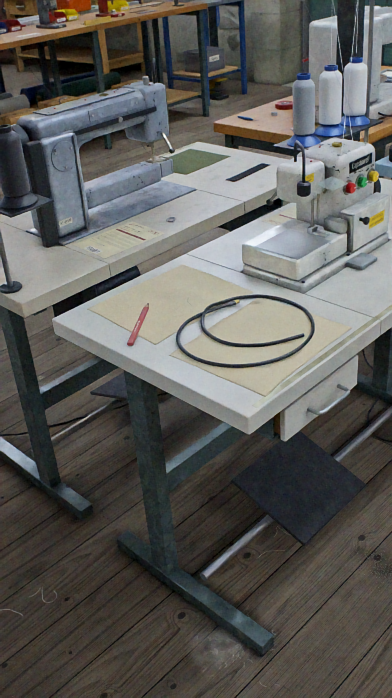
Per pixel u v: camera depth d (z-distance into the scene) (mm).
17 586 1914
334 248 1681
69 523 2103
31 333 3097
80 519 2114
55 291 1733
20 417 2575
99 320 1574
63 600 1864
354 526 2012
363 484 2054
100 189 2055
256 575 1890
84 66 8721
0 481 2285
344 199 1701
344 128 2022
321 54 2536
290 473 2042
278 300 1593
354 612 1767
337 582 1850
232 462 2283
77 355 2913
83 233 2006
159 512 1740
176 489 2195
